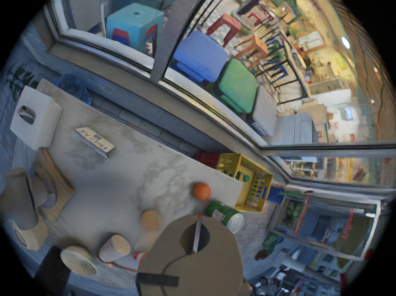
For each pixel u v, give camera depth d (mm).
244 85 732
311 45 2842
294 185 1861
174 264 50
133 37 458
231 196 397
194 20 1184
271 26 2259
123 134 257
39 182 111
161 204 293
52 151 165
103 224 219
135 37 458
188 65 578
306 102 2776
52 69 454
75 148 200
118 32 418
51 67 416
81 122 207
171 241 73
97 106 771
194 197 335
